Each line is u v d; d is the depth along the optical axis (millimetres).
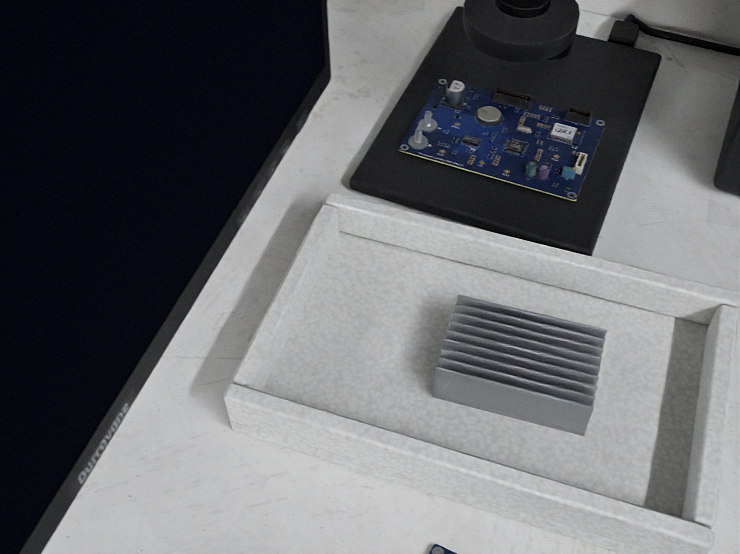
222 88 380
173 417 599
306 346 618
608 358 610
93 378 340
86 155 295
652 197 723
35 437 312
